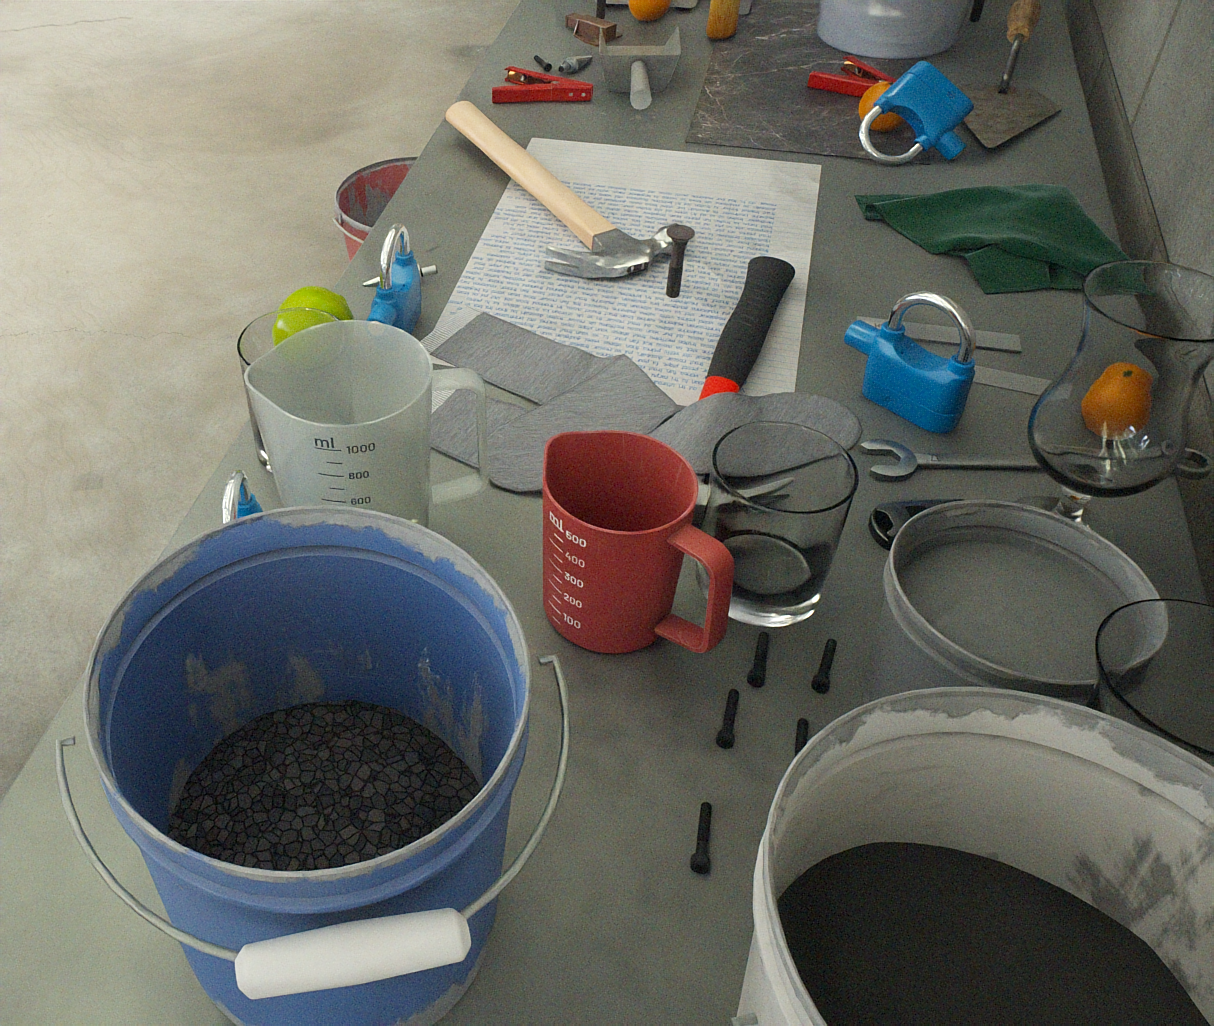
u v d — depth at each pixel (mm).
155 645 574
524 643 504
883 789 498
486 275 1077
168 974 600
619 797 654
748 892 606
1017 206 1047
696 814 642
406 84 3301
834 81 1287
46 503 2066
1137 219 1094
